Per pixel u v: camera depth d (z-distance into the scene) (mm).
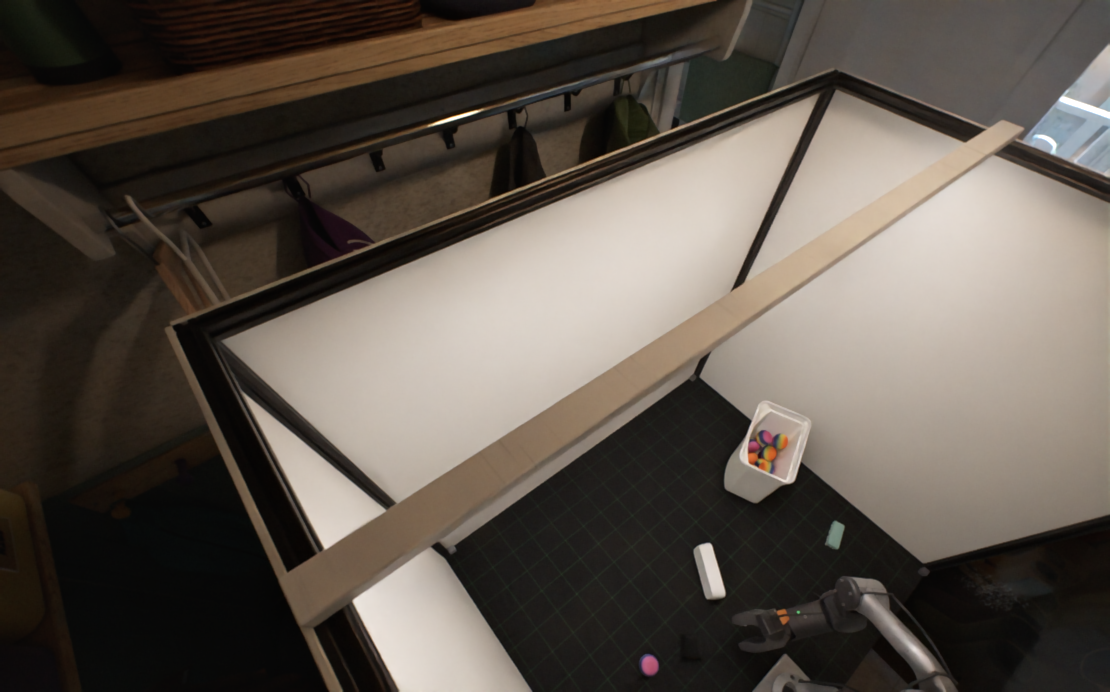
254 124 689
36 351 710
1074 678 1403
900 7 1281
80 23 444
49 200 431
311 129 738
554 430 308
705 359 1440
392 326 519
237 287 840
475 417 788
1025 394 799
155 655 1130
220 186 534
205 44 444
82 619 1013
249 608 1663
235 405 326
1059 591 1763
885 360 973
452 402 708
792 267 421
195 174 672
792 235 980
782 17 1756
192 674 1199
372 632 329
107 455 902
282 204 776
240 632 1505
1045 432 808
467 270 533
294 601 241
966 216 723
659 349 355
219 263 792
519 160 997
